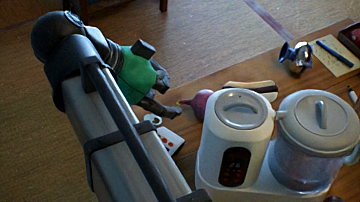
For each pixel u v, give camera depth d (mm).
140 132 573
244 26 2701
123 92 785
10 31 2583
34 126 2204
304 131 1032
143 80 780
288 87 1456
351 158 1160
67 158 2108
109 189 528
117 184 530
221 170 1103
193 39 2615
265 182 1170
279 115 1063
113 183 531
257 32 2675
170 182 535
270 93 1373
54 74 652
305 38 1596
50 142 2155
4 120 2217
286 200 1163
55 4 2738
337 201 1151
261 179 1175
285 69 1503
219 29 2675
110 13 2714
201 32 2653
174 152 1260
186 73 2457
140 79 778
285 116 1061
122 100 615
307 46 1442
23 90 2333
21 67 2426
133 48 791
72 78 634
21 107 2268
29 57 2471
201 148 1134
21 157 2099
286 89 1451
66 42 668
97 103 610
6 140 2149
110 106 551
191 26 2679
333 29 1631
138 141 521
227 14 2757
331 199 1158
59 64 651
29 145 2139
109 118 596
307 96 1093
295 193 1155
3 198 1973
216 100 1075
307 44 1449
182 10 2760
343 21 1659
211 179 1143
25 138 2161
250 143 1035
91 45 684
